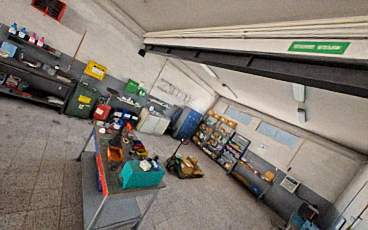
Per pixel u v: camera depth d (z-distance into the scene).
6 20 2.829
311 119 3.849
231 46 1.917
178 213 2.619
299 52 1.325
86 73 3.816
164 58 5.193
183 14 2.425
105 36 3.882
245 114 7.129
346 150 4.422
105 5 3.608
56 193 1.834
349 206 3.125
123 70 4.535
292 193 4.947
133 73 4.763
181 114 6.909
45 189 1.808
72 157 2.512
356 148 4.086
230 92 5.742
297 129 5.409
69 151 2.603
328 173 4.526
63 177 2.083
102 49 3.968
